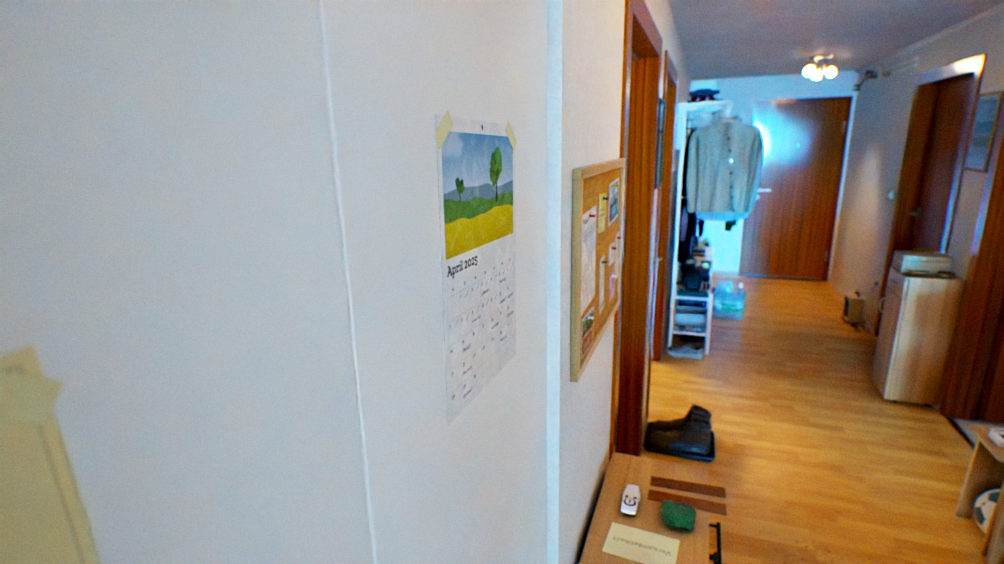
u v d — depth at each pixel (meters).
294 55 0.347
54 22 0.220
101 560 0.253
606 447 1.691
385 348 0.475
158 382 0.274
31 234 0.218
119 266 0.252
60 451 0.233
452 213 0.581
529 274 0.865
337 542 0.428
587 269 1.135
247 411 0.331
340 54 0.390
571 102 0.951
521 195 0.799
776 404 3.389
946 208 3.642
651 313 3.007
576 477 1.249
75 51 0.228
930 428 3.071
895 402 3.376
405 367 0.510
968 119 3.165
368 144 0.430
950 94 3.712
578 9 0.951
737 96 6.096
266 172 0.332
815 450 2.883
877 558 2.139
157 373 0.273
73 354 0.236
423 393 0.549
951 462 2.750
